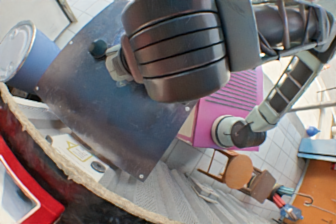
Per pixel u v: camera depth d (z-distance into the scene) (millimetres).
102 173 401
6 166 141
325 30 97
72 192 232
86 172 340
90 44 483
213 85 84
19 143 214
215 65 80
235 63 96
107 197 251
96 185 264
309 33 107
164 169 979
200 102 712
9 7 389
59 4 878
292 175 1551
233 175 873
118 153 484
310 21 96
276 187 957
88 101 488
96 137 476
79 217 222
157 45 73
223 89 752
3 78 400
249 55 89
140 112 522
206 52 75
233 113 743
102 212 239
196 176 1264
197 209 563
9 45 410
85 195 239
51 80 462
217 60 84
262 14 86
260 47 89
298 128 1688
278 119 366
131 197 381
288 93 302
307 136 1744
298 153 1631
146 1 61
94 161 420
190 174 1257
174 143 1273
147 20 67
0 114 203
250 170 905
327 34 99
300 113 1747
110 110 501
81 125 470
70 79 483
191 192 755
